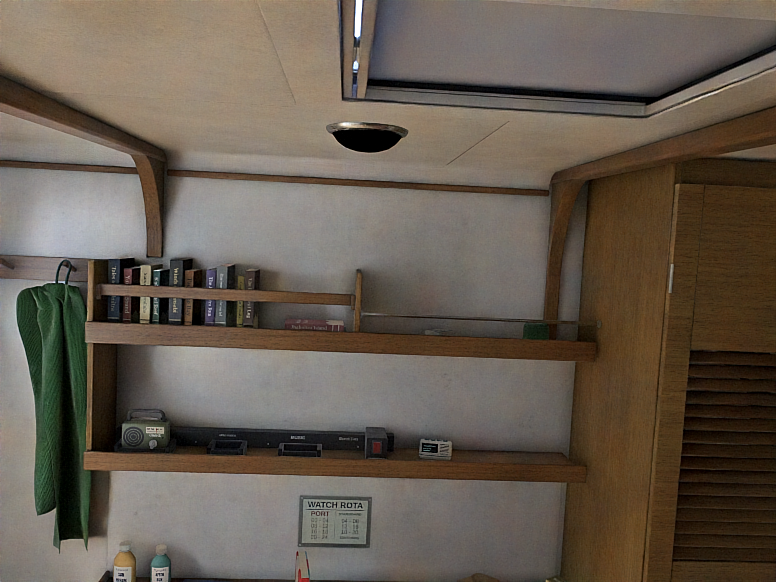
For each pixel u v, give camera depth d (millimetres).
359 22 1079
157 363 2049
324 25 692
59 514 1985
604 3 591
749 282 1542
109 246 2012
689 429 1627
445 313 2089
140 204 2007
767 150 1410
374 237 2056
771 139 1024
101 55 887
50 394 1901
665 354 1545
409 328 2086
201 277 2013
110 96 1170
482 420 2124
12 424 2039
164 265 2026
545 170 1993
